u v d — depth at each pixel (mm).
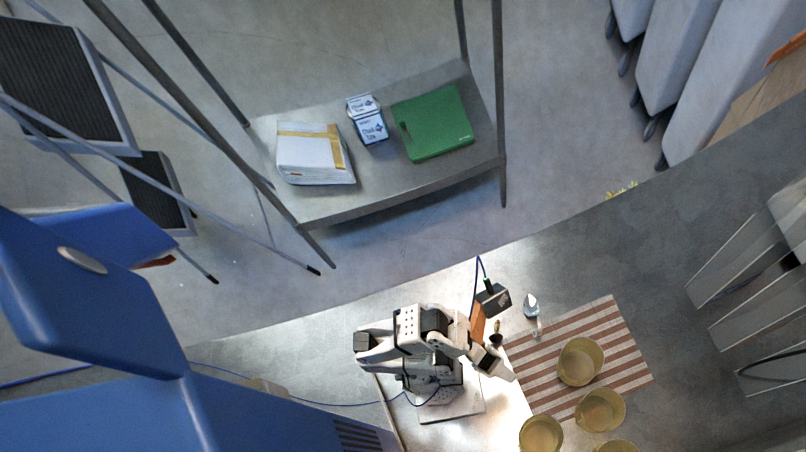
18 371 1480
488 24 1761
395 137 1398
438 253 1592
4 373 1478
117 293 198
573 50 1745
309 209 1346
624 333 563
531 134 1688
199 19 1728
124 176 1352
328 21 1749
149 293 215
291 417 273
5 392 543
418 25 1757
